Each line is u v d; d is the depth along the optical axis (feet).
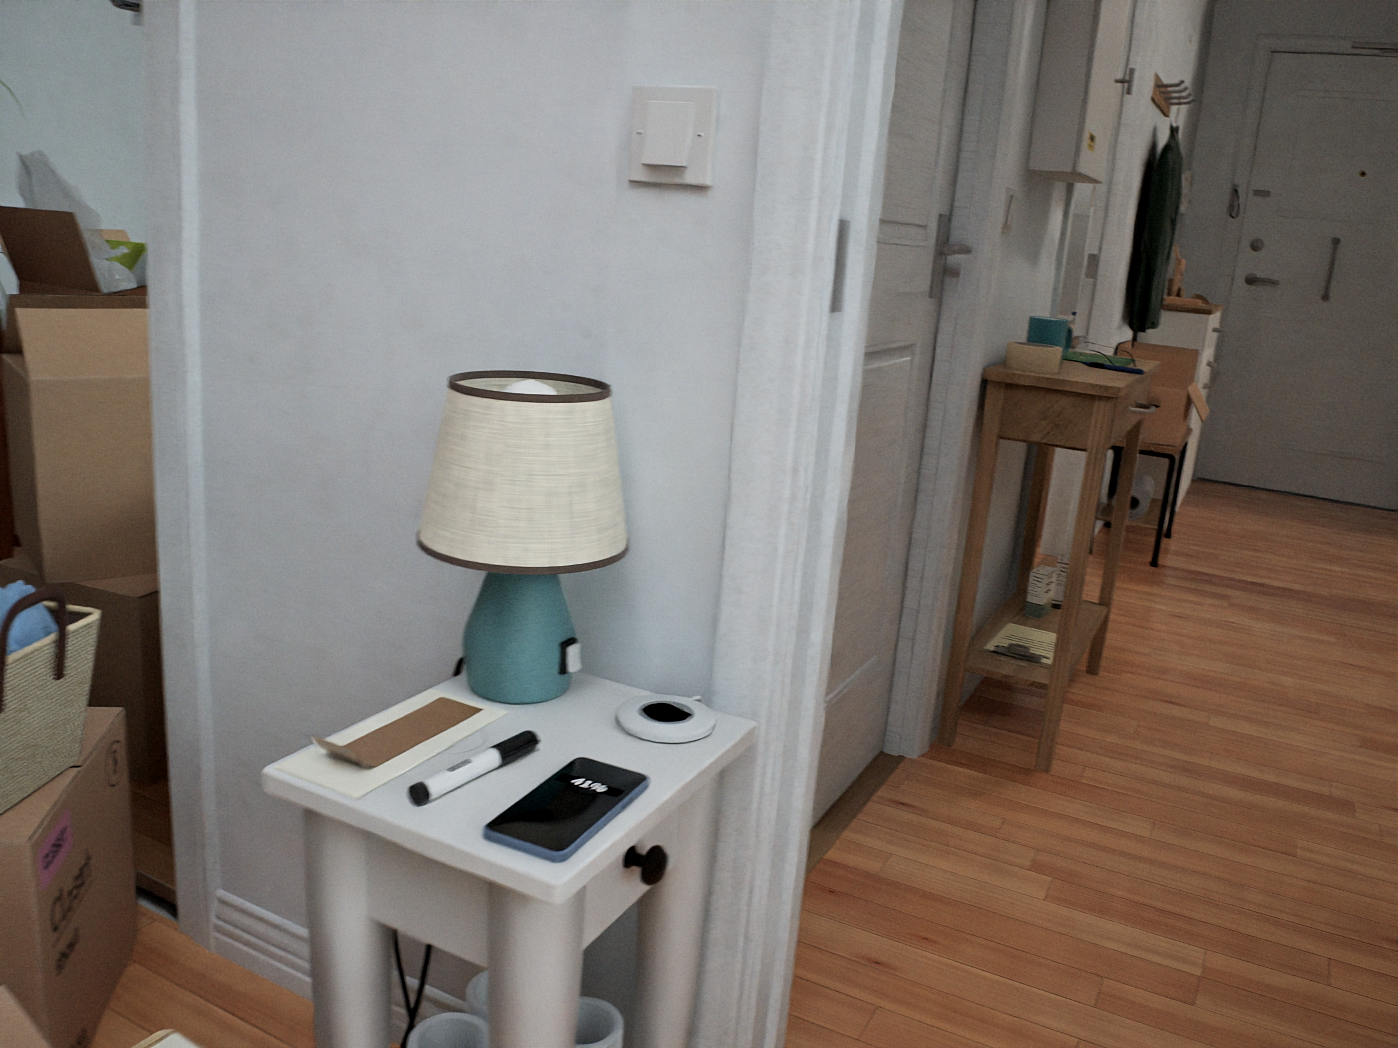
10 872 3.866
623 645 3.847
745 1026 3.893
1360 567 13.848
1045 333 7.689
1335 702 9.342
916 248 6.431
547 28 3.533
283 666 4.639
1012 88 6.753
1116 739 8.308
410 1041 3.439
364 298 4.074
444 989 4.577
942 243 6.757
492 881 2.690
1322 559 14.090
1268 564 13.633
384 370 4.094
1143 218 13.571
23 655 3.932
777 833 3.753
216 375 4.497
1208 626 11.089
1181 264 15.479
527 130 3.636
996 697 8.926
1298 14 16.729
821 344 3.325
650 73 3.405
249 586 4.641
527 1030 2.845
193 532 4.661
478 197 3.769
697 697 3.643
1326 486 17.827
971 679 8.892
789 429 3.383
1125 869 6.529
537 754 3.213
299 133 4.069
